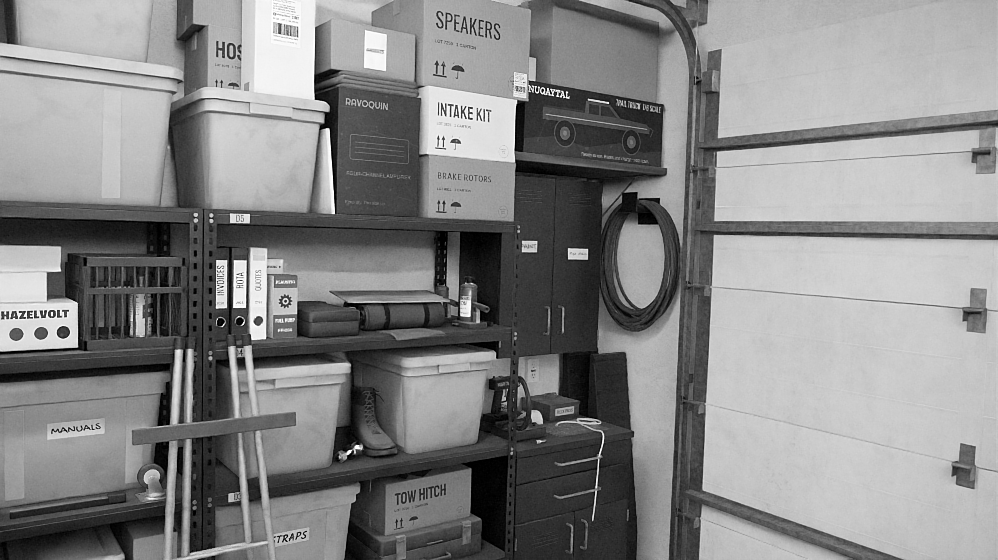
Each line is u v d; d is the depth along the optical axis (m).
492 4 2.953
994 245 2.518
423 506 3.021
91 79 2.182
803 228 3.026
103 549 2.369
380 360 2.999
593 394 3.786
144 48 2.272
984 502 2.547
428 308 2.971
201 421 2.381
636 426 3.905
